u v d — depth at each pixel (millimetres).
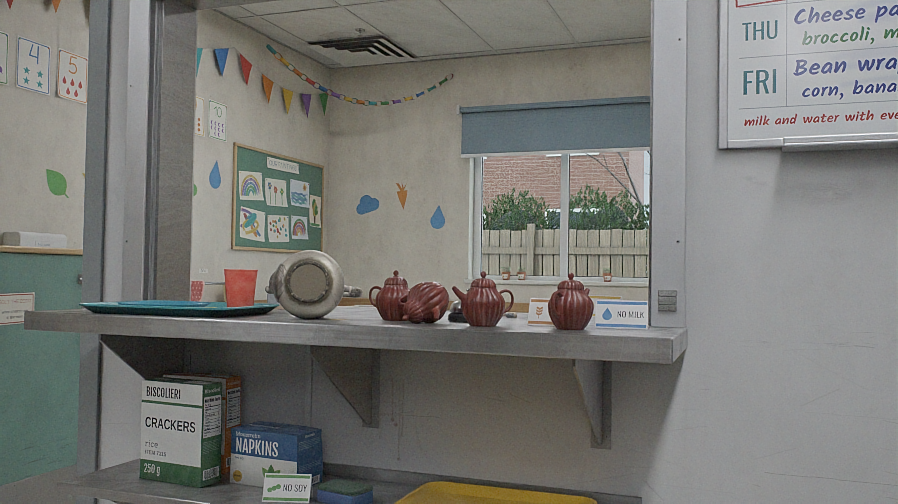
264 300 5612
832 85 1446
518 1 4850
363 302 6330
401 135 6276
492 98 6022
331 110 6503
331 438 1795
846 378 1435
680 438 1531
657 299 1513
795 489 1458
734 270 1507
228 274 1723
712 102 1530
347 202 6426
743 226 1503
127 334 1603
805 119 1460
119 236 2024
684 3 1512
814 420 1451
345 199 6433
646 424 1554
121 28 2042
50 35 3903
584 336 1280
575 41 5636
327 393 1802
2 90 3654
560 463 1611
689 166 1541
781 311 1476
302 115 6106
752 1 1498
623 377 1573
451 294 6089
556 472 1613
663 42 1523
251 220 5464
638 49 5651
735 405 1499
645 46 5635
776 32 1482
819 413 1448
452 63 6144
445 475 1691
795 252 1470
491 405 1666
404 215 6246
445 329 1365
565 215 5906
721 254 1516
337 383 1609
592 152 5669
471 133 6000
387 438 1746
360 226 6378
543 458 1624
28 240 3664
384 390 1753
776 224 1483
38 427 2985
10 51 3693
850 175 1442
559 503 1561
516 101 5955
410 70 6267
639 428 1559
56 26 3937
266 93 5584
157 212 1982
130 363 1767
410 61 6245
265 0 2026
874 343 1421
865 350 1425
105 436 2020
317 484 1698
